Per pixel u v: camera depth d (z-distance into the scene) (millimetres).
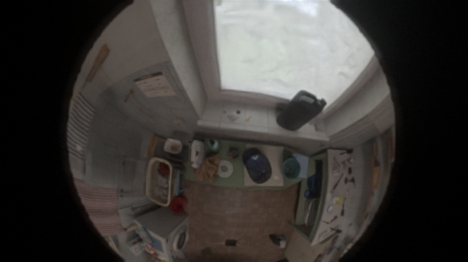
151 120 737
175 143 779
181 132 966
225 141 793
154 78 289
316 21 93
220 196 1417
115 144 553
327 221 492
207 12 156
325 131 610
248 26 221
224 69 443
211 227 1212
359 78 157
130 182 670
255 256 924
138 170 891
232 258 919
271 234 1121
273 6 114
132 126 797
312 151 1082
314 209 1017
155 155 1216
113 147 524
